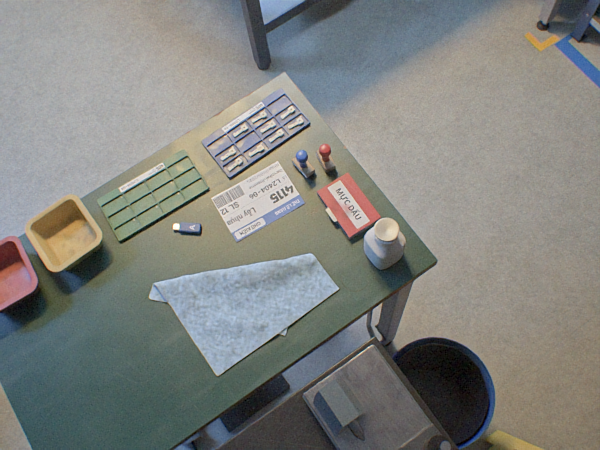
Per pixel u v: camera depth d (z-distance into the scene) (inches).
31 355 44.07
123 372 43.17
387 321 61.37
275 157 48.30
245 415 65.50
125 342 43.92
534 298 74.51
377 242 41.57
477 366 59.86
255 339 43.16
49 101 89.54
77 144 86.65
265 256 45.47
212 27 92.17
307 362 67.48
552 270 75.56
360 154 82.99
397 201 80.21
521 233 77.51
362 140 83.71
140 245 46.48
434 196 80.09
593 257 75.78
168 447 41.19
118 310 44.80
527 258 76.32
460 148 82.26
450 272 76.37
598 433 68.70
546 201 78.77
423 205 79.76
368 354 38.93
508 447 63.54
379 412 37.65
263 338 43.14
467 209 79.14
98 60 91.50
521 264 76.10
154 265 45.83
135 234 46.82
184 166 48.45
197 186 47.76
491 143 82.20
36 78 91.14
